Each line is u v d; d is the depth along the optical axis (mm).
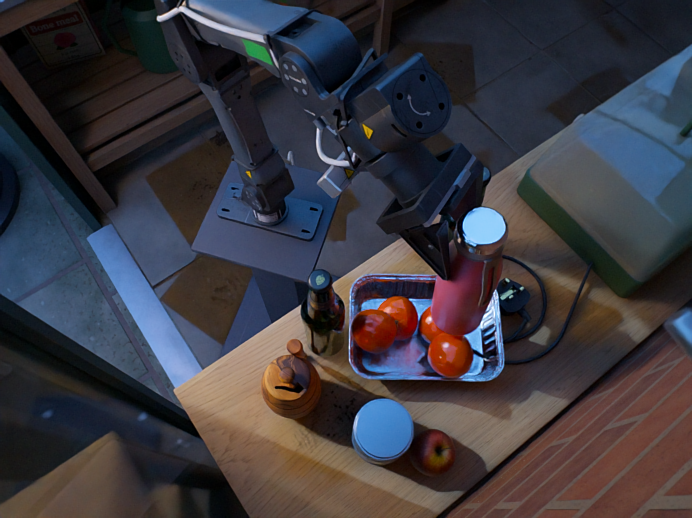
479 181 566
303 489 729
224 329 1629
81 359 591
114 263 1712
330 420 767
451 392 784
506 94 2007
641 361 702
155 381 1568
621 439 424
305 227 987
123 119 1628
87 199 1814
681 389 426
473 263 567
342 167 578
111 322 1637
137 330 1628
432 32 2135
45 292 1675
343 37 486
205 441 754
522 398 781
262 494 726
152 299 1665
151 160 1876
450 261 596
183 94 1669
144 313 1645
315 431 761
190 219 1781
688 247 815
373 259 870
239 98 740
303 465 742
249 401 777
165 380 1567
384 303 788
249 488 729
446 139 1921
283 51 500
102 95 1666
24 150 1356
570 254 877
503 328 825
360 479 735
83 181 1619
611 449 419
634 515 271
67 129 1612
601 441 467
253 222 991
